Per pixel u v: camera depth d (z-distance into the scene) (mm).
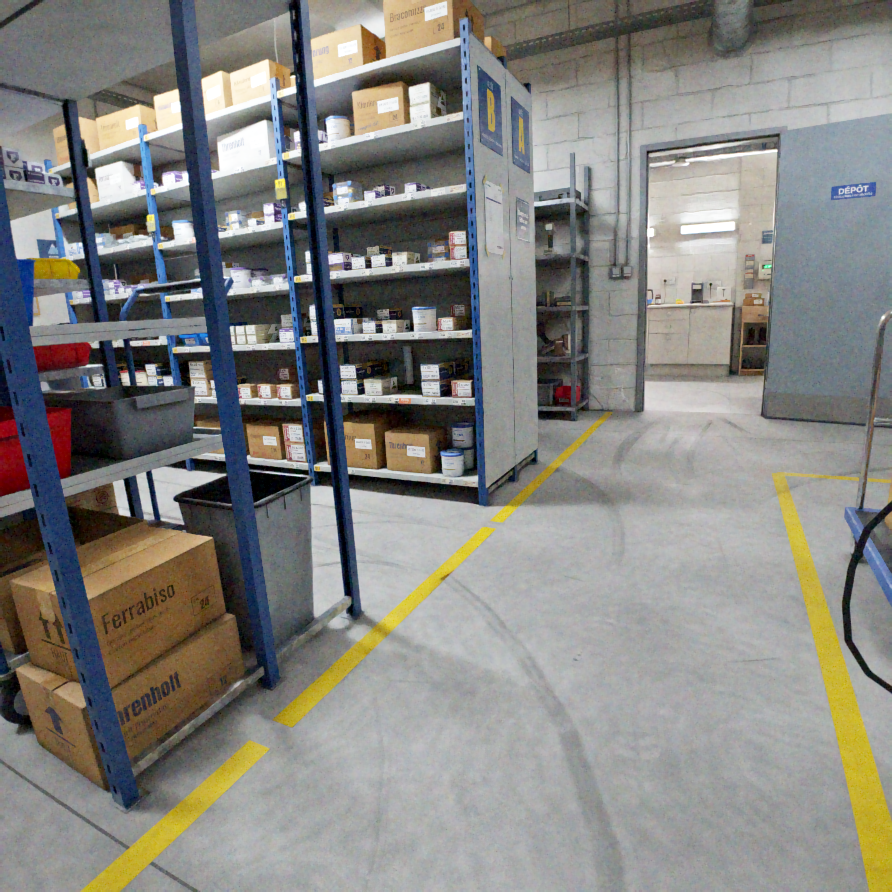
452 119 2212
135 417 1481
